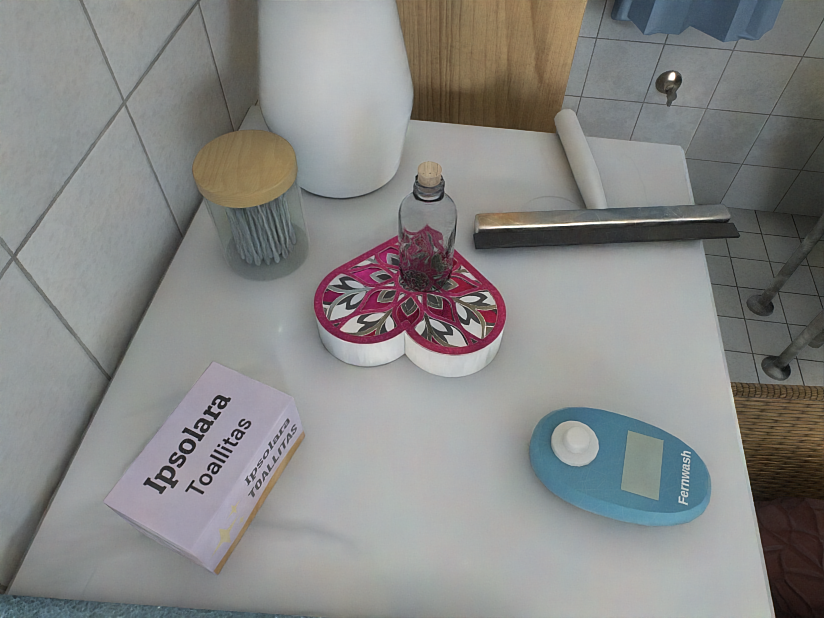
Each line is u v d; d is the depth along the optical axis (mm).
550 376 433
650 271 493
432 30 662
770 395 761
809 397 759
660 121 1476
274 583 349
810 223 1624
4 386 344
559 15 629
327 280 446
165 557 357
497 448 400
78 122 381
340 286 444
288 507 375
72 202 384
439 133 599
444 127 605
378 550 360
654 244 511
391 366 437
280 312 466
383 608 341
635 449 368
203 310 466
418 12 648
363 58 436
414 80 715
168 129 493
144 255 480
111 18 400
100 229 418
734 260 1541
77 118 379
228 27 582
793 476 918
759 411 793
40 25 337
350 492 381
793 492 956
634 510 346
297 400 420
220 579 350
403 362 439
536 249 507
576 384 429
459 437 405
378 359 431
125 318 463
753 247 1569
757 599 345
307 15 407
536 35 650
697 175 1588
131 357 440
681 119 1464
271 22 425
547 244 495
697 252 506
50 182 362
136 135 448
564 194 548
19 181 337
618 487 354
